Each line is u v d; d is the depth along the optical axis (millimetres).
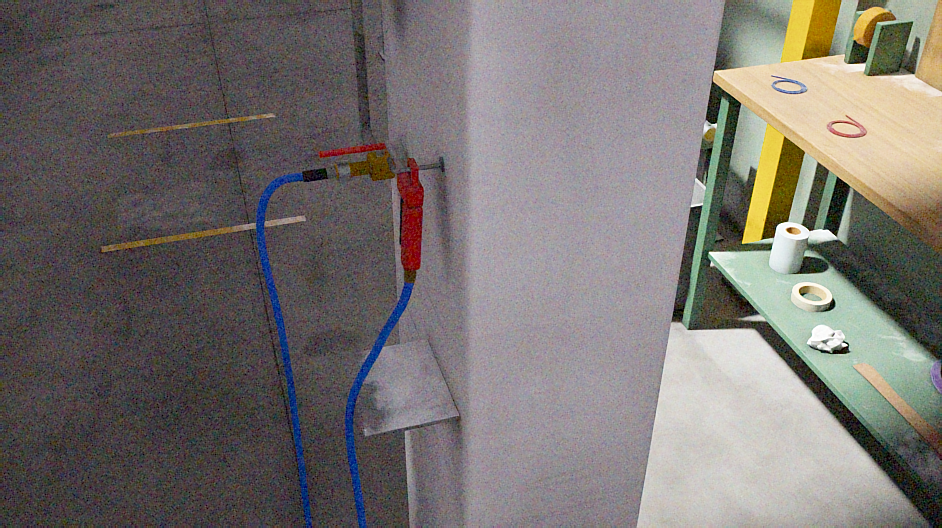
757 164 3159
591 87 968
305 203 3504
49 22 5150
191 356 2758
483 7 881
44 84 4435
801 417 2544
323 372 2698
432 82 1040
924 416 2125
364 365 1182
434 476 1480
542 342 1157
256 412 2559
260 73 4549
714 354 2767
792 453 2432
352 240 3289
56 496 2308
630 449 1333
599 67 957
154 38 4945
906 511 2270
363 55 1272
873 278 2583
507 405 1203
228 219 3407
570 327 1157
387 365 1285
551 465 1299
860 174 1940
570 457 1302
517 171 1000
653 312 1187
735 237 3307
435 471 1462
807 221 2939
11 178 3665
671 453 2431
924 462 2007
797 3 2499
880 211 2601
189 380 2669
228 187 3606
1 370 2705
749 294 2520
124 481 2349
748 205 3257
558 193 1033
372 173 1252
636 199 1072
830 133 2100
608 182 1046
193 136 3974
